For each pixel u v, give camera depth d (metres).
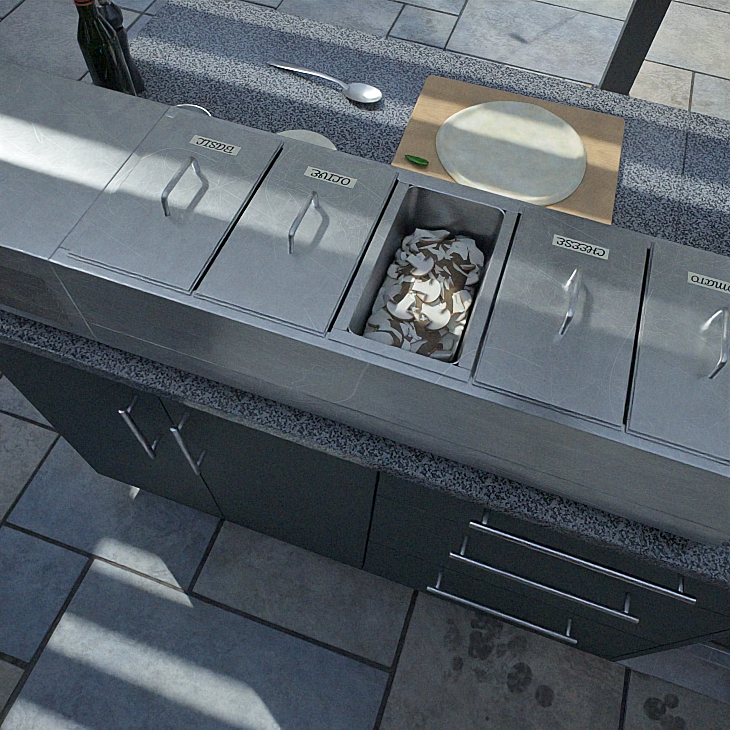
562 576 1.075
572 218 0.811
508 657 1.569
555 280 0.749
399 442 0.837
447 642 1.581
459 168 1.111
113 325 0.833
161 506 1.730
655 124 1.231
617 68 2.526
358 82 1.261
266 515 1.423
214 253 0.753
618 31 2.996
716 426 0.657
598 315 0.725
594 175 1.121
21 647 1.536
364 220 0.786
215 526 1.707
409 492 0.984
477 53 2.861
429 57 1.313
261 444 1.030
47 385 1.157
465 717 1.497
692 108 2.718
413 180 0.830
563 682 1.545
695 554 0.798
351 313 0.716
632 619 1.006
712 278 0.760
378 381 0.715
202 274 0.738
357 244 0.766
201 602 1.606
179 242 0.756
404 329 0.769
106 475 1.647
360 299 0.732
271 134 0.870
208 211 0.784
